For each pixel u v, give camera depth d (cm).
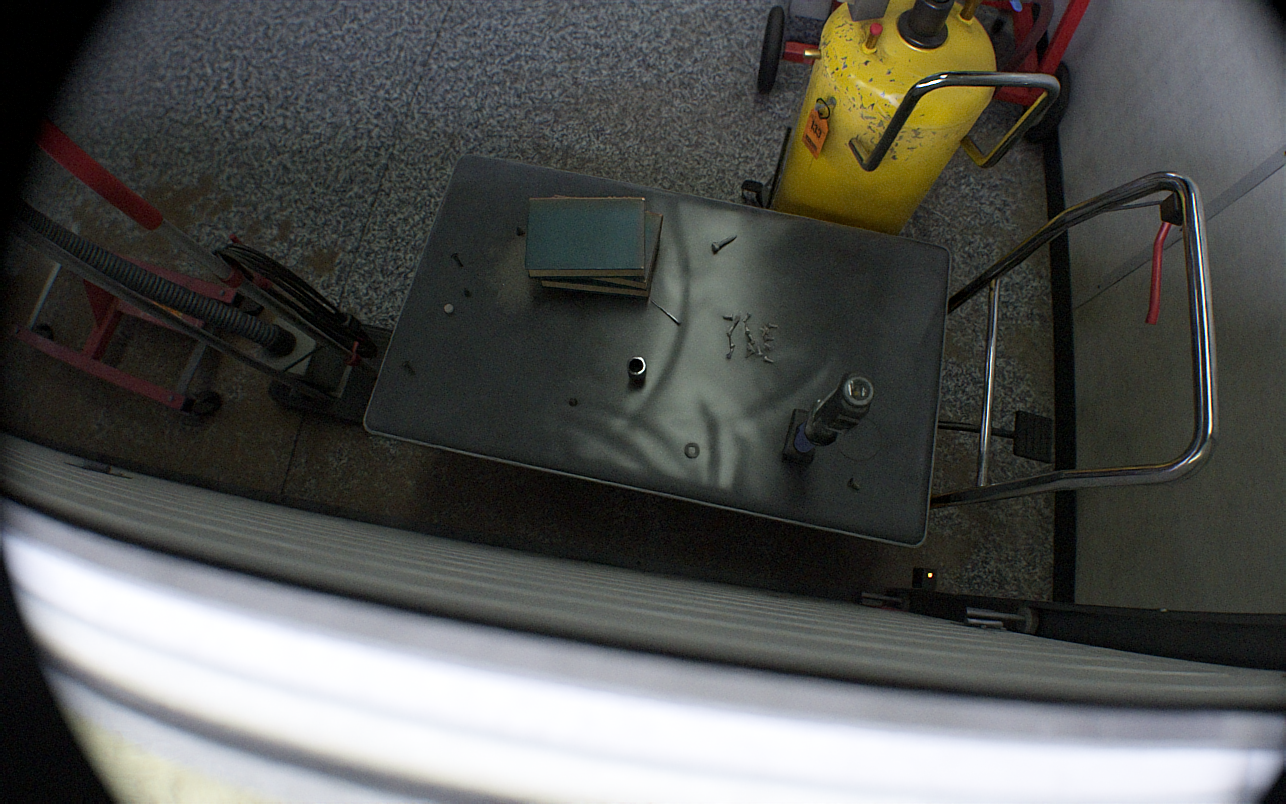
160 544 17.5
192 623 17.2
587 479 104.0
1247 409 98.5
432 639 16.6
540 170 118.0
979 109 102.6
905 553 151.5
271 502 149.9
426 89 185.0
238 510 77.4
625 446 104.0
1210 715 16.4
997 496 89.4
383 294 166.1
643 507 152.8
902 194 122.1
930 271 114.5
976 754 16.9
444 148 179.2
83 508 31.5
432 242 113.4
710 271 113.1
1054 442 160.3
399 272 168.0
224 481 151.0
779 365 108.5
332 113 182.1
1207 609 100.1
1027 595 149.4
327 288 166.2
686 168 179.3
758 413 106.1
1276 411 91.8
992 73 80.0
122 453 151.7
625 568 144.8
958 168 182.5
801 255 114.4
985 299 170.9
